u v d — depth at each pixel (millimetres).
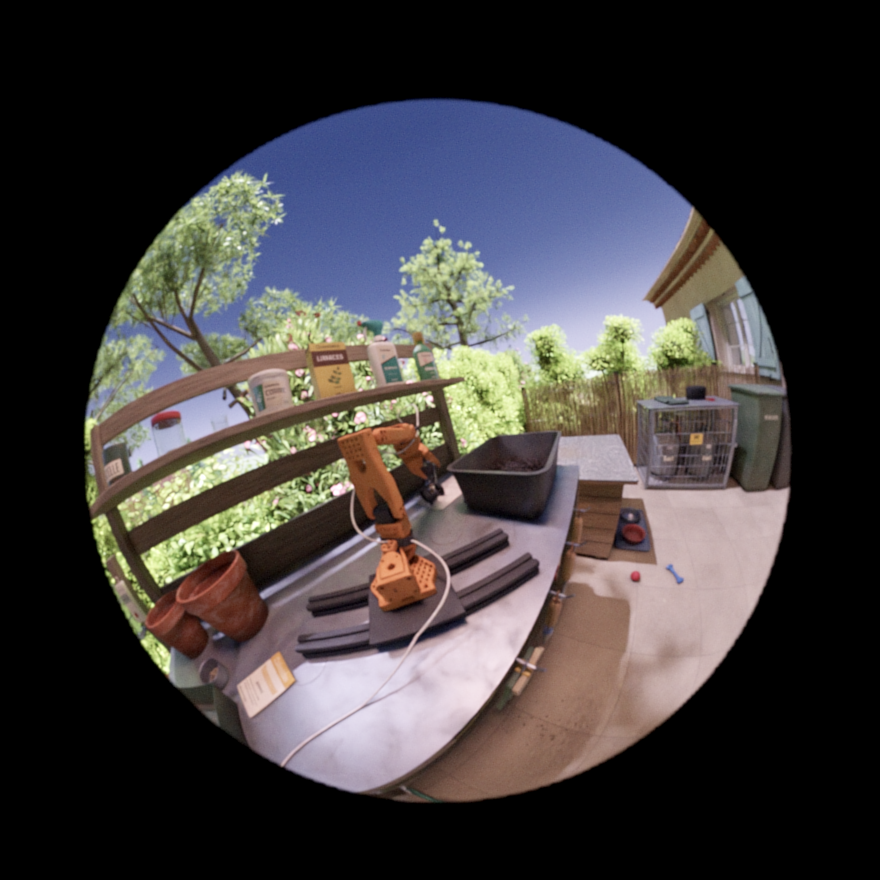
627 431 1451
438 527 443
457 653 154
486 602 211
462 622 198
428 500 564
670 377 946
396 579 192
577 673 324
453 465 485
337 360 409
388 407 1504
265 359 345
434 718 77
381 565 218
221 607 126
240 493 308
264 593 270
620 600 522
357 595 246
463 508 497
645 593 463
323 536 456
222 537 488
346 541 462
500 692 305
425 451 432
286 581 315
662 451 983
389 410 1371
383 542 262
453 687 112
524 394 2195
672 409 789
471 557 293
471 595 218
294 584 306
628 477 610
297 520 409
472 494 445
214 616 108
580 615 573
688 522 585
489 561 297
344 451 237
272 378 287
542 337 2025
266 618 201
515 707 287
